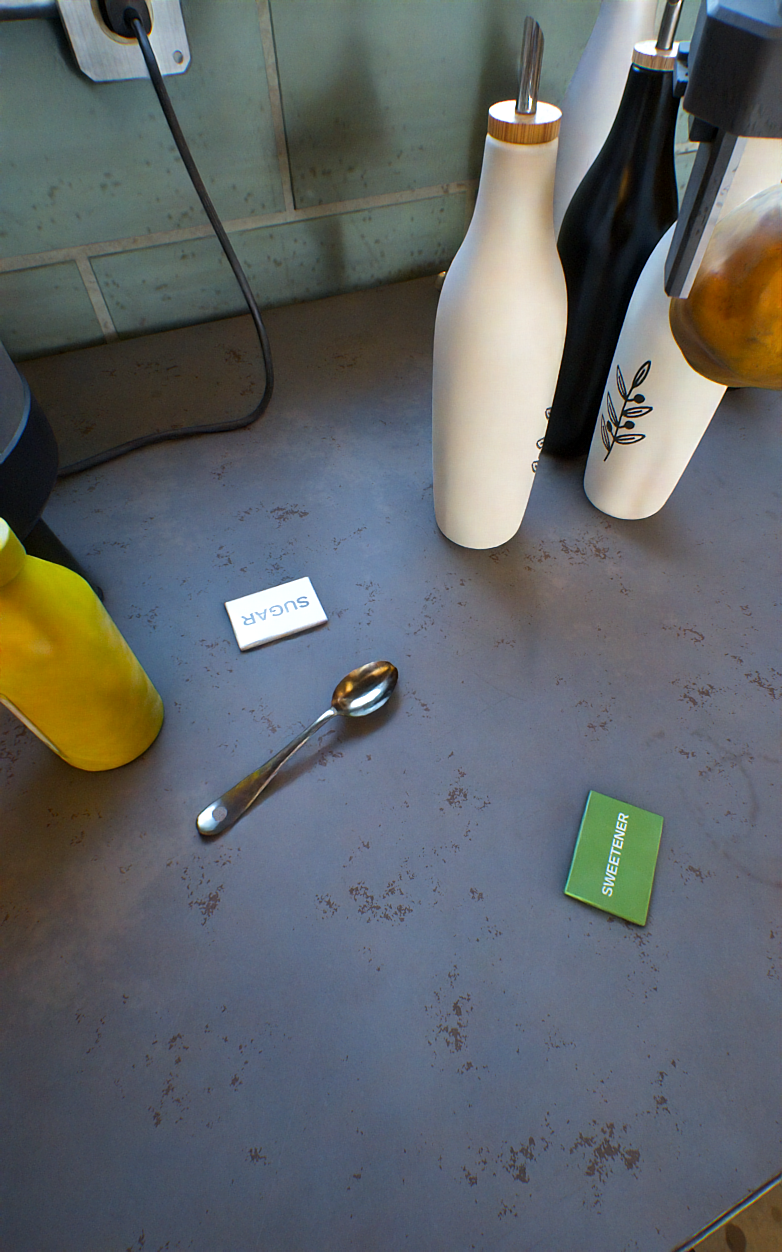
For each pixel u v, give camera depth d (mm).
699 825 350
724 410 575
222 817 346
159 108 528
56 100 499
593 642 422
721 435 554
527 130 274
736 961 311
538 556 467
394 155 630
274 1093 278
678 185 793
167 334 636
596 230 390
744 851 342
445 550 469
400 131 616
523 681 403
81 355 612
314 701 393
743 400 585
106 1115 273
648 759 373
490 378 347
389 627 427
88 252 584
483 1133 271
